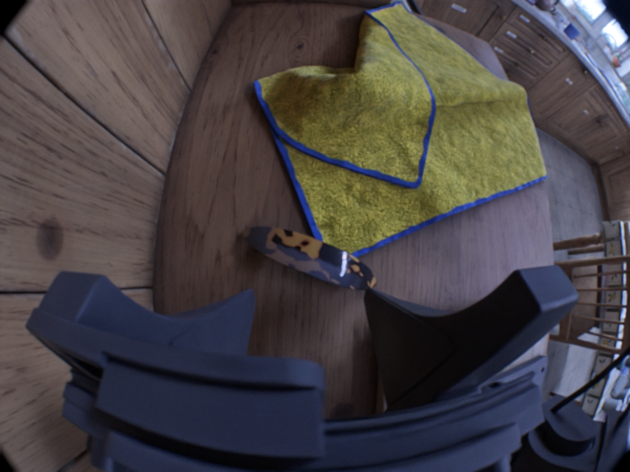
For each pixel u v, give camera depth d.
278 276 0.175
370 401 0.167
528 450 0.053
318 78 0.151
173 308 0.168
